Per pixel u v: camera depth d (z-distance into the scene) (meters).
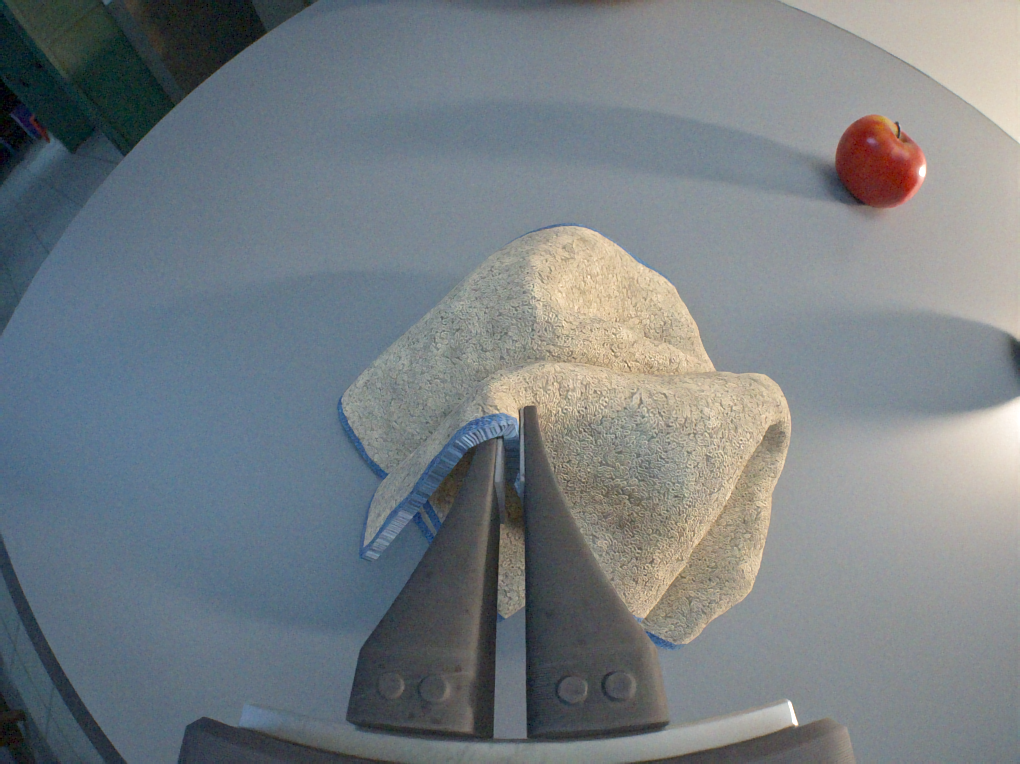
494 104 0.271
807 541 0.153
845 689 0.124
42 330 0.240
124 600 0.154
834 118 0.263
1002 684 0.099
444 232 0.225
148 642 0.146
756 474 0.142
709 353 0.189
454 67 0.300
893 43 0.327
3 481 0.184
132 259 0.251
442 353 0.144
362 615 0.155
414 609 0.059
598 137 0.250
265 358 0.203
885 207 0.208
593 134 0.251
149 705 0.131
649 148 0.244
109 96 1.195
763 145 0.245
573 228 0.168
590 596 0.060
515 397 0.112
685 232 0.216
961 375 0.173
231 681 0.141
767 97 0.271
